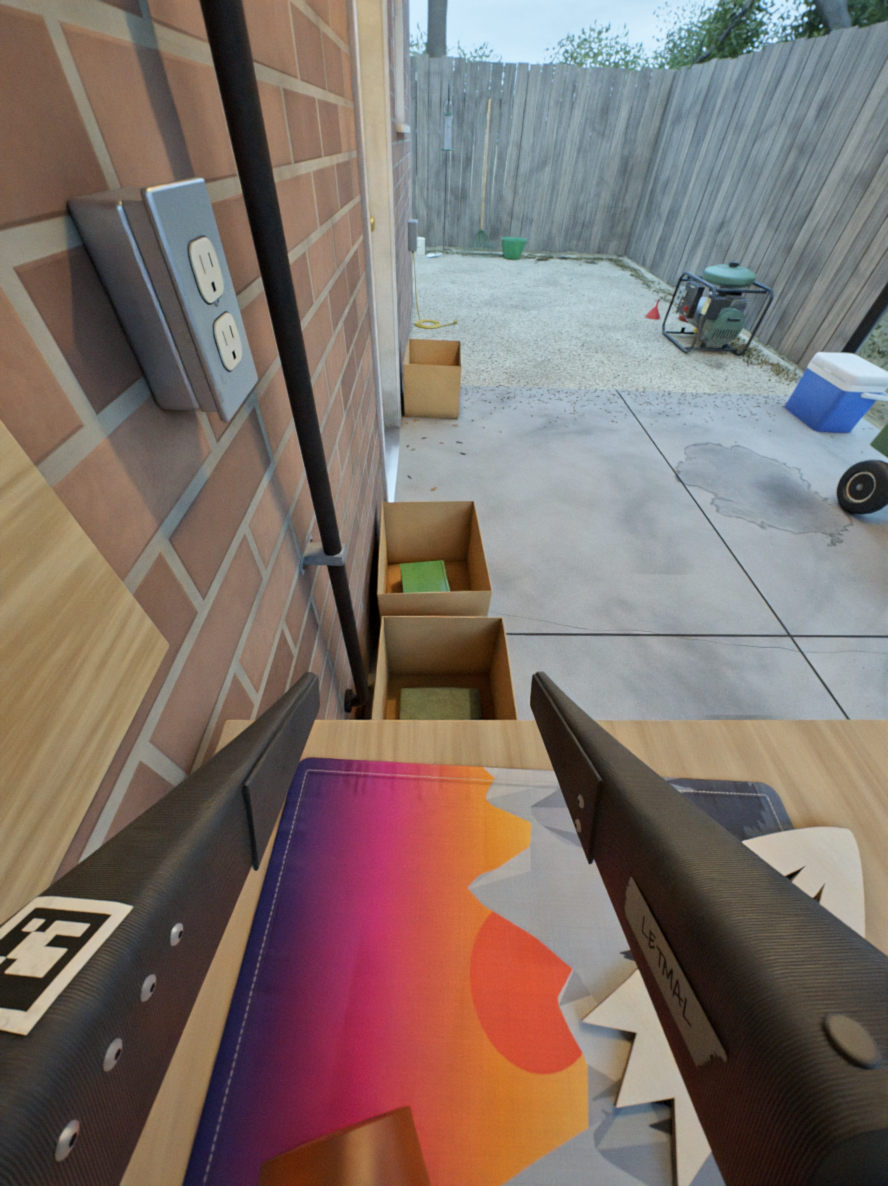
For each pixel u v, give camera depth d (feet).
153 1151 0.613
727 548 5.921
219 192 1.133
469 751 1.035
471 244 19.874
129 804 0.819
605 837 0.279
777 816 0.952
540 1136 0.633
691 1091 0.187
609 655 4.594
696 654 4.641
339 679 2.835
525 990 0.743
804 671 4.536
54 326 0.640
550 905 0.828
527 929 0.801
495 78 16.130
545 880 0.856
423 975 0.752
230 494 1.228
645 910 0.225
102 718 0.654
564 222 19.322
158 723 0.907
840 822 0.951
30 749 0.533
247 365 0.983
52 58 0.624
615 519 6.241
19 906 0.519
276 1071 0.668
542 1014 0.723
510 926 0.804
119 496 0.783
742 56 12.590
